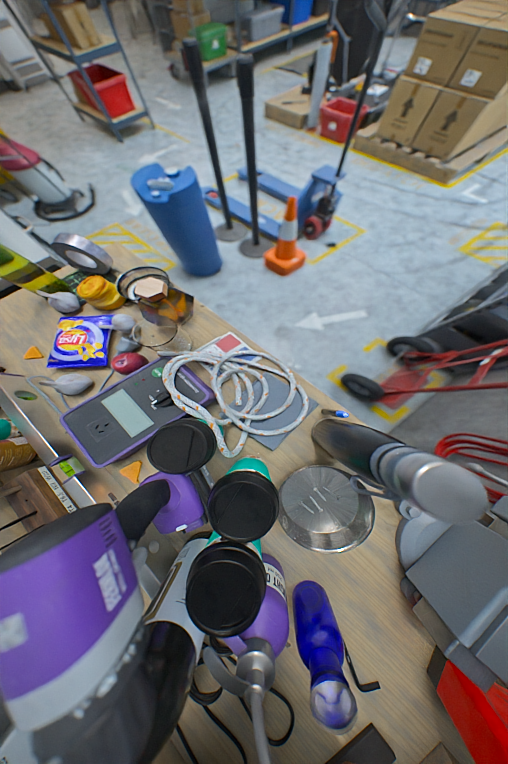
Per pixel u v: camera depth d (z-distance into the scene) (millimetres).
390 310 1426
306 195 1345
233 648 202
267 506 218
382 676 262
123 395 338
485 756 191
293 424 353
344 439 223
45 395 404
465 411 909
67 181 2051
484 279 1404
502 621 198
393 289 1481
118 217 1849
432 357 1141
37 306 475
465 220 1666
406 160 1842
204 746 249
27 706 101
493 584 217
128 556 157
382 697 256
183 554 273
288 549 309
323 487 323
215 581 199
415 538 291
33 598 113
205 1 2365
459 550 261
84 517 148
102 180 2033
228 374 376
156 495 234
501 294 843
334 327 1401
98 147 2223
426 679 260
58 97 2628
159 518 260
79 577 125
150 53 2941
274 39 2549
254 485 223
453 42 1329
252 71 761
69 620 113
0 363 431
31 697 102
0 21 2341
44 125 2419
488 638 194
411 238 1628
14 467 323
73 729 101
